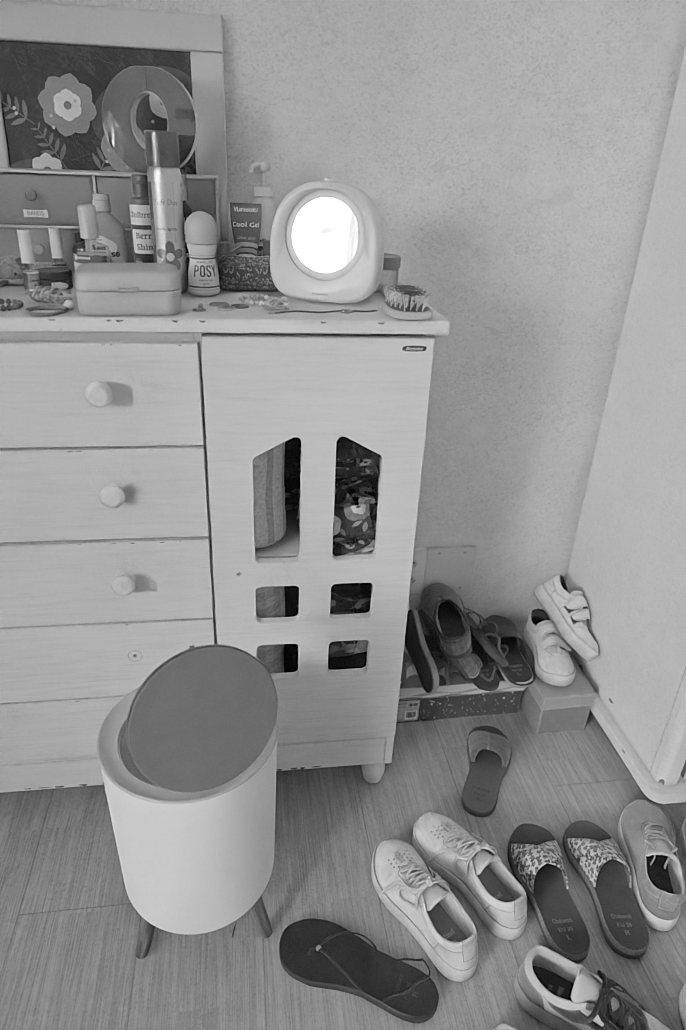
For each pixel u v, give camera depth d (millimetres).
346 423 963
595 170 1239
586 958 1070
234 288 1033
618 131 1215
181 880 902
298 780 1353
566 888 1144
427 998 996
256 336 894
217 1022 972
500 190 1234
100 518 980
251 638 1112
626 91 1187
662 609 1254
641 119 1210
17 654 1068
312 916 1113
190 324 862
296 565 1060
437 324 904
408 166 1196
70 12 1022
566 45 1143
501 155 1208
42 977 1016
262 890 1012
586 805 1326
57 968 1028
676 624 1214
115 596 1043
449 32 1113
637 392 1314
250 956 1054
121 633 1075
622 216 1283
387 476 1009
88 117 1081
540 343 1377
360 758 1296
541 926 1100
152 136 903
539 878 1167
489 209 1246
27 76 1051
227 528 1014
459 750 1438
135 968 1032
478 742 1388
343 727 1229
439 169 1205
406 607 1125
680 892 1103
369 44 1106
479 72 1144
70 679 1103
